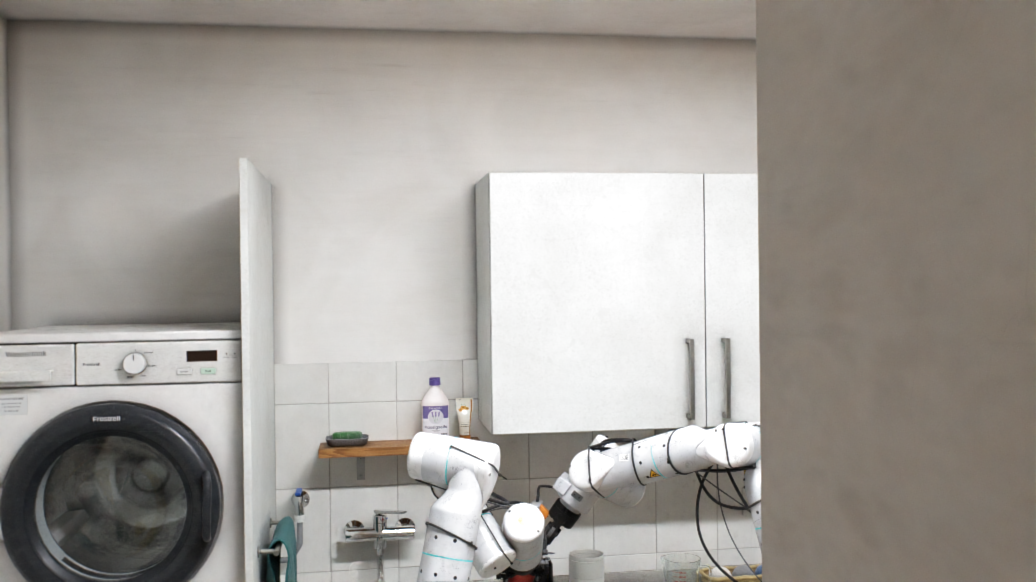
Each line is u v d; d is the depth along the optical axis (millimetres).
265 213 2714
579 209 2689
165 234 2858
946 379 97
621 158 3066
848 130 117
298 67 2914
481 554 2301
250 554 2317
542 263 2675
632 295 2714
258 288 2514
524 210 2666
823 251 123
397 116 2959
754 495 2229
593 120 3052
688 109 3099
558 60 3034
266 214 2741
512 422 2664
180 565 2290
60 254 2814
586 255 2693
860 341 114
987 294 91
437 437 2056
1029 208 85
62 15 2750
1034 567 85
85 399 2301
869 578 113
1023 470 86
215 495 2316
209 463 2322
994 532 90
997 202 89
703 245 2744
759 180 143
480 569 2300
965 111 94
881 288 110
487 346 2739
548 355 2679
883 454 110
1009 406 88
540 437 3032
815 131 125
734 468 2282
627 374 2713
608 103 3059
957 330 96
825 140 122
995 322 90
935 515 100
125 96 2839
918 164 102
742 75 3126
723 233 2753
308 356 2923
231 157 2886
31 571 2241
